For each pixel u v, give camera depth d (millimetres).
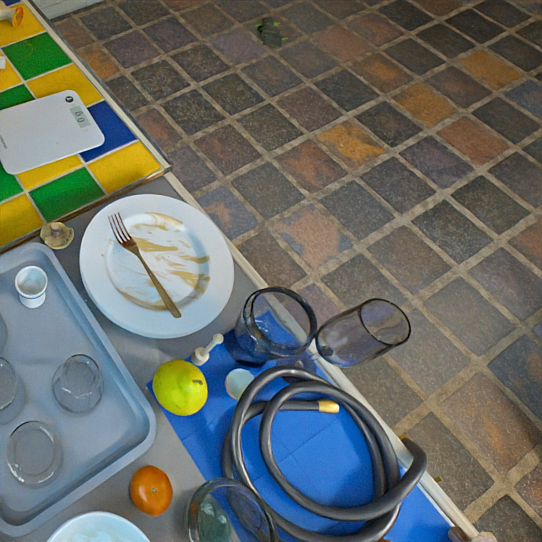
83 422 633
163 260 746
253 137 2142
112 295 701
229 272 719
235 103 2259
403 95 2288
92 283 710
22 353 683
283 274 1771
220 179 2015
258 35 2536
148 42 2504
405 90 2307
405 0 2712
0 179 918
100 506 585
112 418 636
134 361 681
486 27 2574
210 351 688
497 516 1355
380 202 1951
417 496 589
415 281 1755
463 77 2357
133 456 595
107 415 638
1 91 1053
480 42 2505
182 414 601
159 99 2276
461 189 1984
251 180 2009
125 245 748
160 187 849
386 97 2284
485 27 2574
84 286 745
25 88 1056
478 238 1855
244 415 605
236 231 1873
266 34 2477
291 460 611
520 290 1735
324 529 571
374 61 2423
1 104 1028
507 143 2125
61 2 2560
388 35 2537
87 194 899
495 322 1669
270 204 1943
